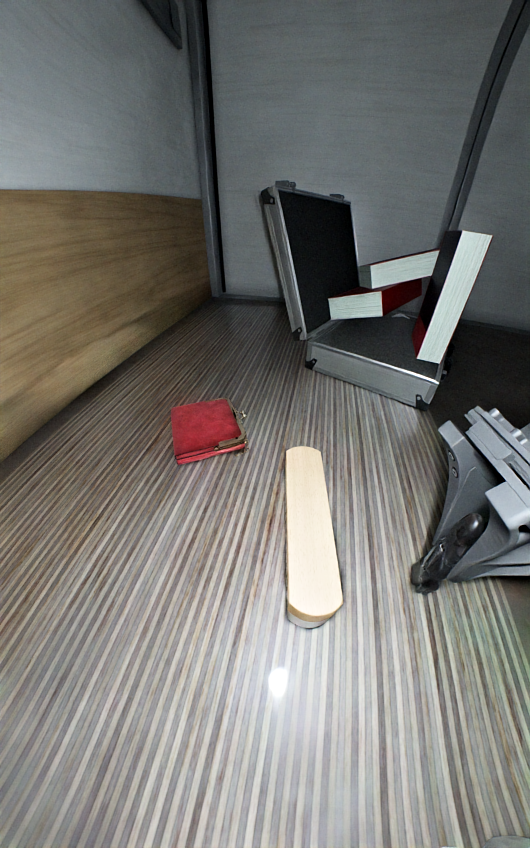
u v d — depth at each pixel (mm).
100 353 465
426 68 496
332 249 534
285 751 140
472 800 120
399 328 570
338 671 174
